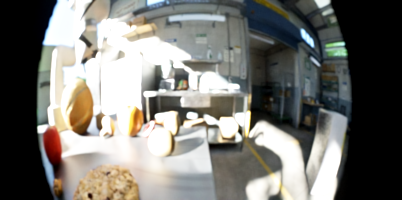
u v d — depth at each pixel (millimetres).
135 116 209
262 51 4688
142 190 94
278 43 3287
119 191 64
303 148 1226
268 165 1241
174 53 2264
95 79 1515
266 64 4668
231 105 2341
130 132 202
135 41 2257
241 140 1733
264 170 1171
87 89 174
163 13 2149
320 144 444
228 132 1821
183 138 238
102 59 1648
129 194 69
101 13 134
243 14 1947
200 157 170
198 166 147
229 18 2097
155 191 98
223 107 2355
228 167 1404
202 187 109
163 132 160
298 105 2208
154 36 2231
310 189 387
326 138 321
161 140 150
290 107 2918
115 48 2078
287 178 838
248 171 1245
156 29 2207
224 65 2247
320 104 1551
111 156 135
